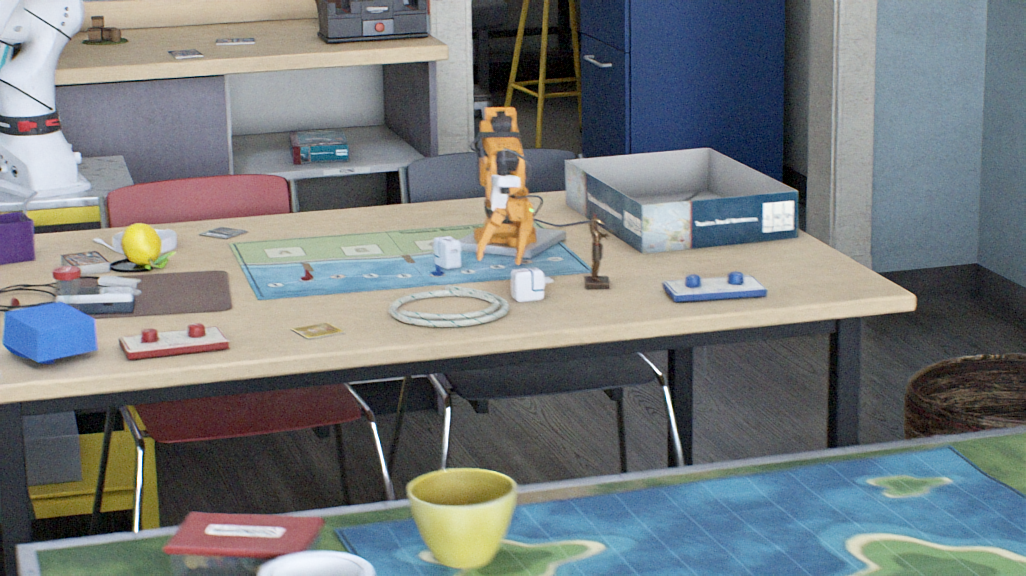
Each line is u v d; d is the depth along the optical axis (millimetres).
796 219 3829
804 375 5530
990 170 6041
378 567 2046
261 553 1996
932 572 2016
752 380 5499
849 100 5911
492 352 3302
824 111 5975
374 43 5046
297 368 3222
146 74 4836
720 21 7070
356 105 5535
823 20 5927
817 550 2071
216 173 4962
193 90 4900
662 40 7032
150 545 2120
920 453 2318
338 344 3271
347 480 4371
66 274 3294
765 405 5309
